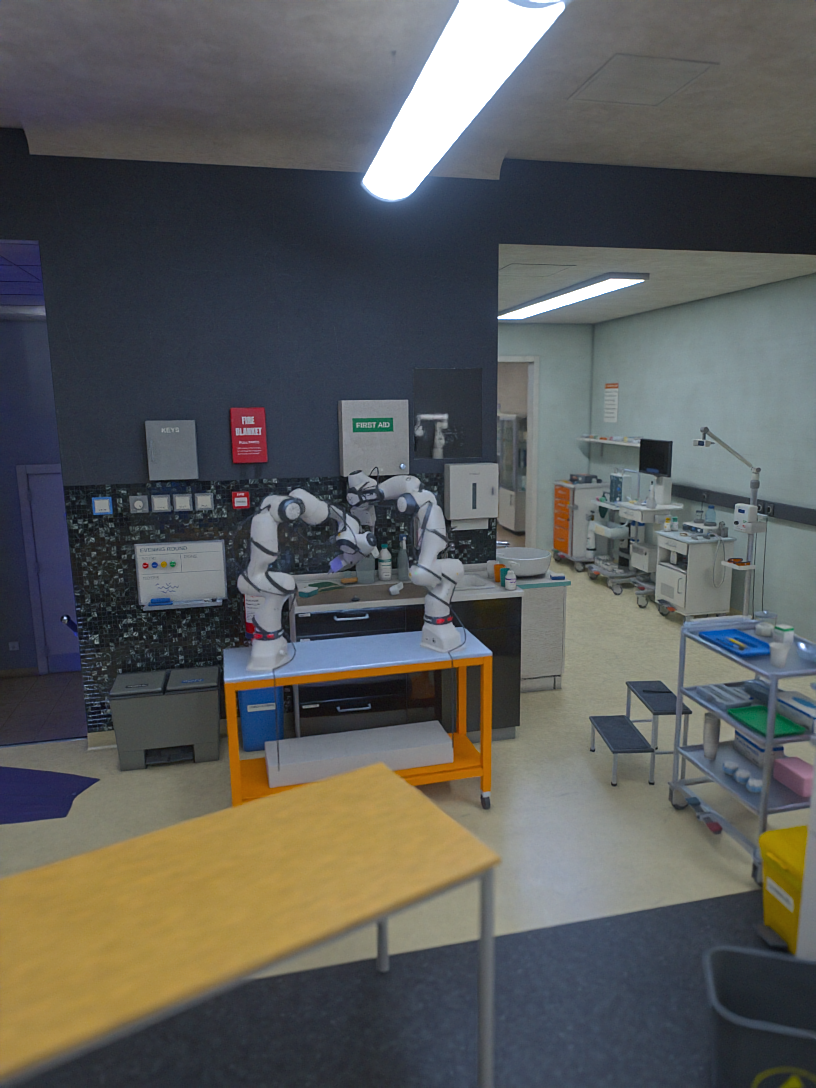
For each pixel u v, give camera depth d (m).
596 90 3.100
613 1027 2.203
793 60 2.855
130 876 1.793
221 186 3.678
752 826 3.227
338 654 3.244
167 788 3.612
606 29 2.597
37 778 3.710
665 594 6.191
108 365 3.709
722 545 5.905
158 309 3.714
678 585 5.942
